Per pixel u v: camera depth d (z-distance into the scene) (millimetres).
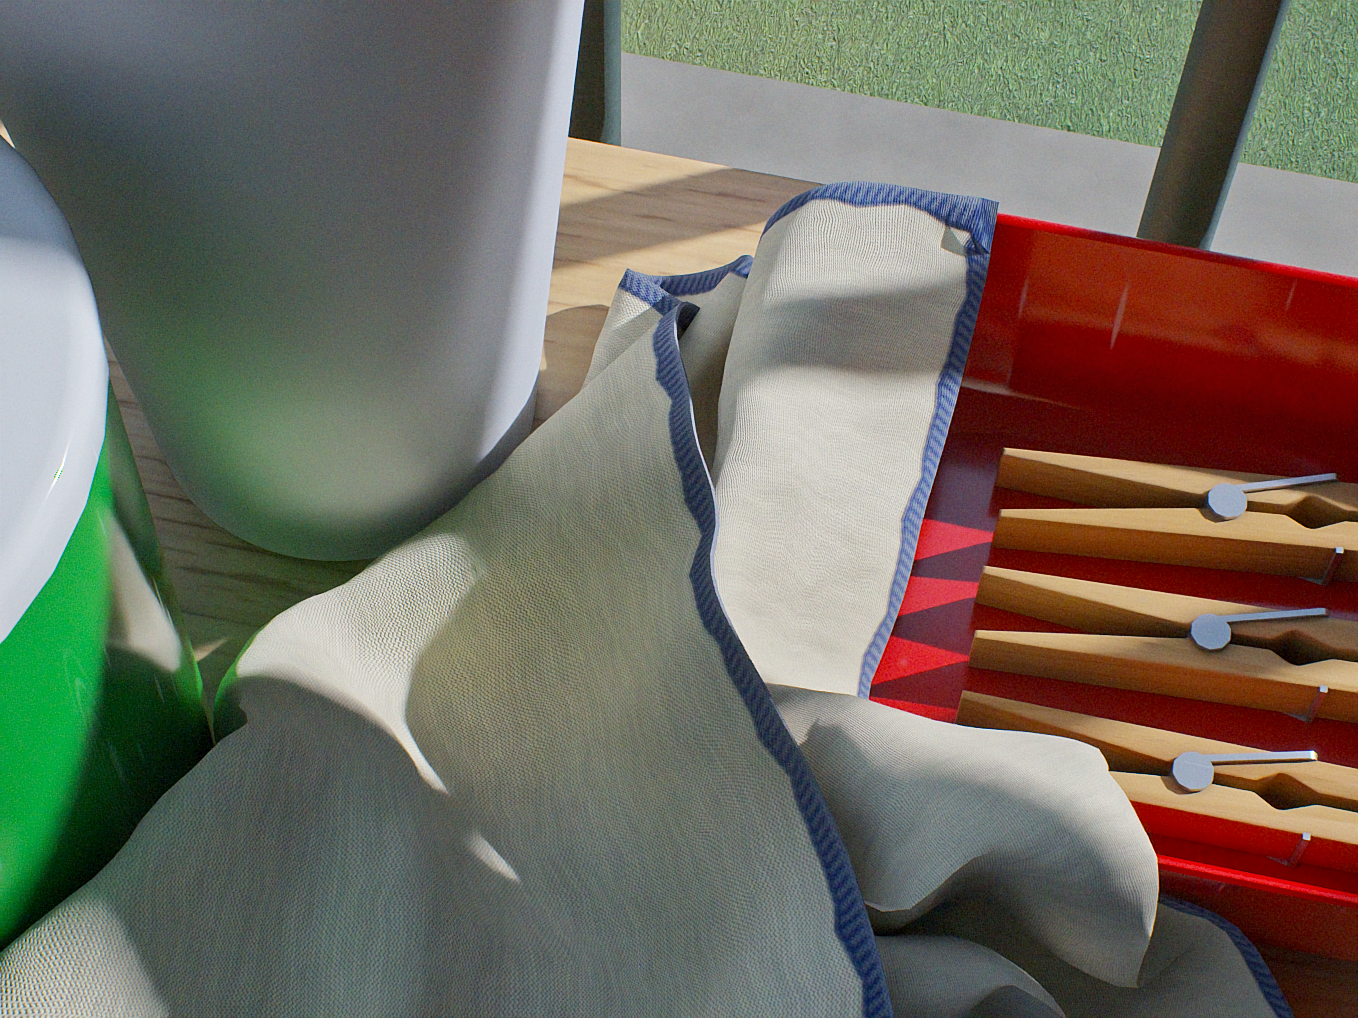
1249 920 368
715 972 340
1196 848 390
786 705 355
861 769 348
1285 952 387
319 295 340
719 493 375
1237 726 400
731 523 374
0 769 290
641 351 400
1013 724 392
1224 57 451
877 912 341
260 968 325
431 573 390
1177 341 412
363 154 314
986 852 338
